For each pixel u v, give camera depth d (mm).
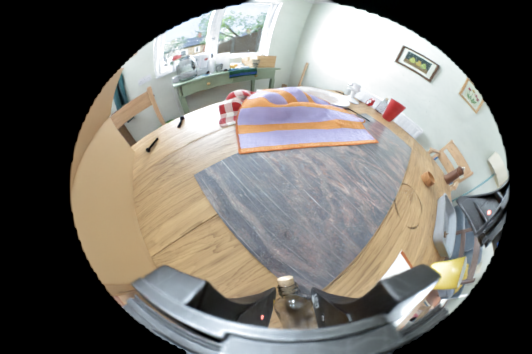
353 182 189
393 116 374
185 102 655
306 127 238
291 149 201
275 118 228
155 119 767
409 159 282
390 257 136
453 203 741
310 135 226
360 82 901
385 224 163
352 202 170
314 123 252
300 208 155
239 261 114
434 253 142
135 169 134
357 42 432
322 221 150
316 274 117
